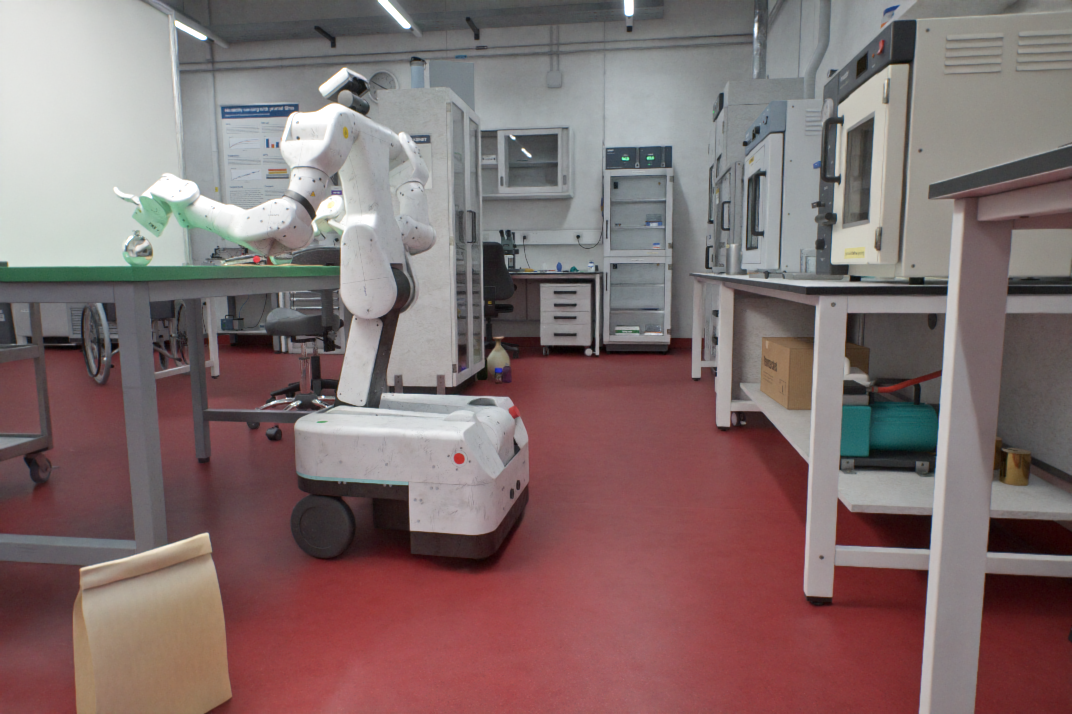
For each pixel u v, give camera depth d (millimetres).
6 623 1570
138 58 2525
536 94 6609
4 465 2847
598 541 2015
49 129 2145
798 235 2633
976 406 897
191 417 3747
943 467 917
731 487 2497
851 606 1620
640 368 5431
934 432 1853
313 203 1702
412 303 2091
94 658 1113
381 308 1917
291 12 6834
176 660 1200
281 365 5745
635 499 2376
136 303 1366
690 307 6662
